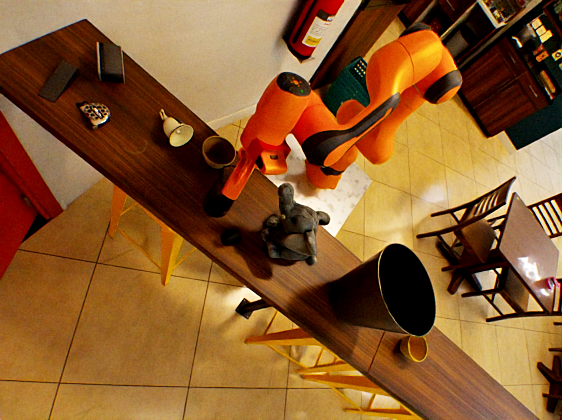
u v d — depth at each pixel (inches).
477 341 115.88
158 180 33.92
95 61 33.96
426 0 145.24
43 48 31.46
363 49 105.94
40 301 55.62
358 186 57.11
